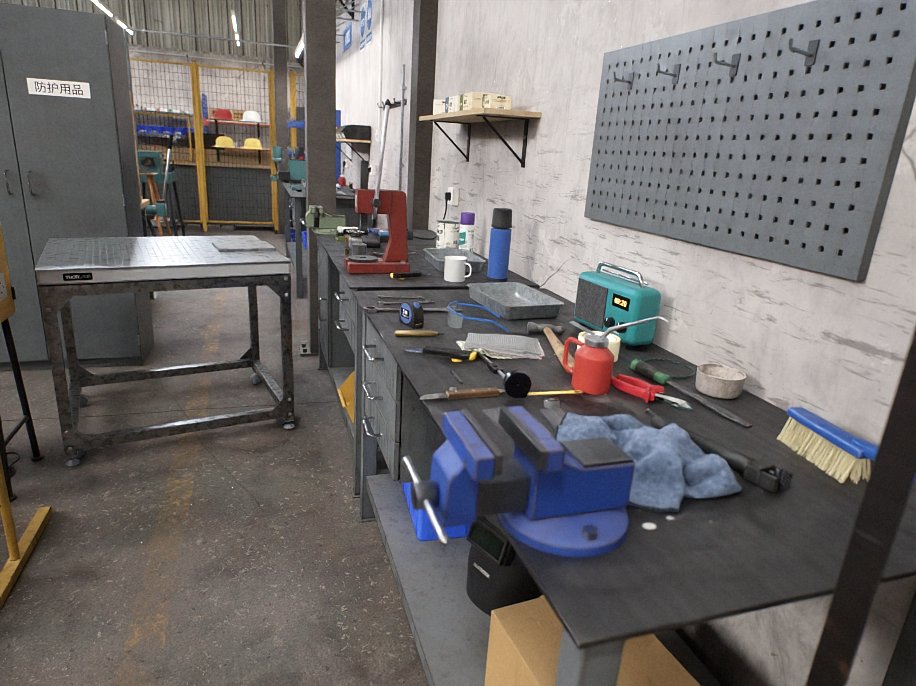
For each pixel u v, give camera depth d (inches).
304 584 70.66
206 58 426.68
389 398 62.37
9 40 108.79
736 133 48.83
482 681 50.71
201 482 90.23
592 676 25.27
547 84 81.66
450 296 76.13
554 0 78.87
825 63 41.00
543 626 46.56
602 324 61.30
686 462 33.25
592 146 71.36
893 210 37.85
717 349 53.00
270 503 86.05
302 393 124.52
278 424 110.23
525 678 43.24
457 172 119.70
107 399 116.22
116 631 62.39
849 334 41.01
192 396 119.88
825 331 42.75
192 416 111.32
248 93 442.23
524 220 90.42
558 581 26.00
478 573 58.23
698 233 53.49
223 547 76.19
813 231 42.39
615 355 54.64
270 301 194.46
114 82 117.64
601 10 68.41
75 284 85.25
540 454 26.15
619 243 66.79
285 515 83.50
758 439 40.92
